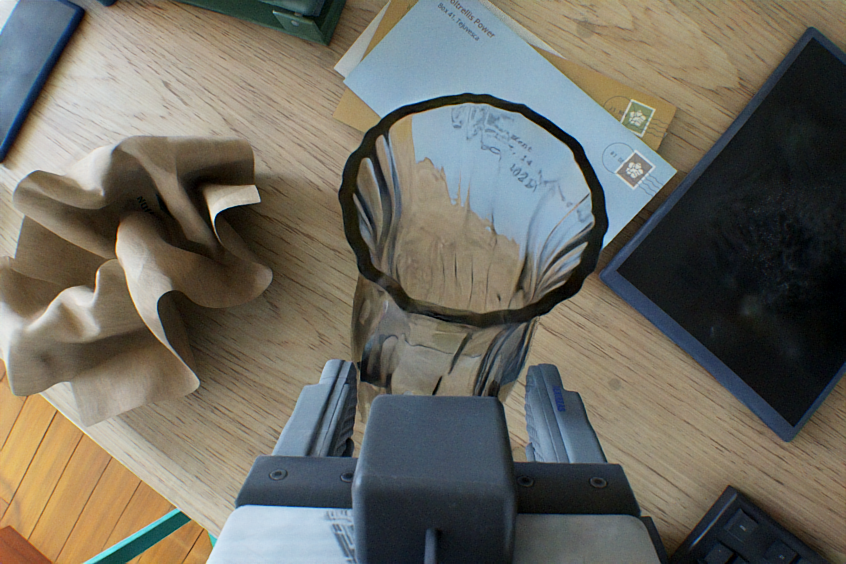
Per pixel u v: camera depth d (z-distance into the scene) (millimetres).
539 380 220
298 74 462
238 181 458
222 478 448
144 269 373
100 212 444
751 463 406
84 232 423
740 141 412
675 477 411
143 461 457
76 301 420
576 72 433
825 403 402
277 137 461
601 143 424
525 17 445
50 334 410
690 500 409
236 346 454
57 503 1258
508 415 427
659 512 411
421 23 443
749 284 405
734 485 406
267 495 143
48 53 480
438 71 441
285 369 448
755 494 404
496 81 436
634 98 426
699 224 412
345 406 205
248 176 458
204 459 451
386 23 448
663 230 414
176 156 398
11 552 1204
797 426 395
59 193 387
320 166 455
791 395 397
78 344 443
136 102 477
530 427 226
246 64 468
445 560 118
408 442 126
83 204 395
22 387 415
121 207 459
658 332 419
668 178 415
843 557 392
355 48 452
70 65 487
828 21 418
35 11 485
